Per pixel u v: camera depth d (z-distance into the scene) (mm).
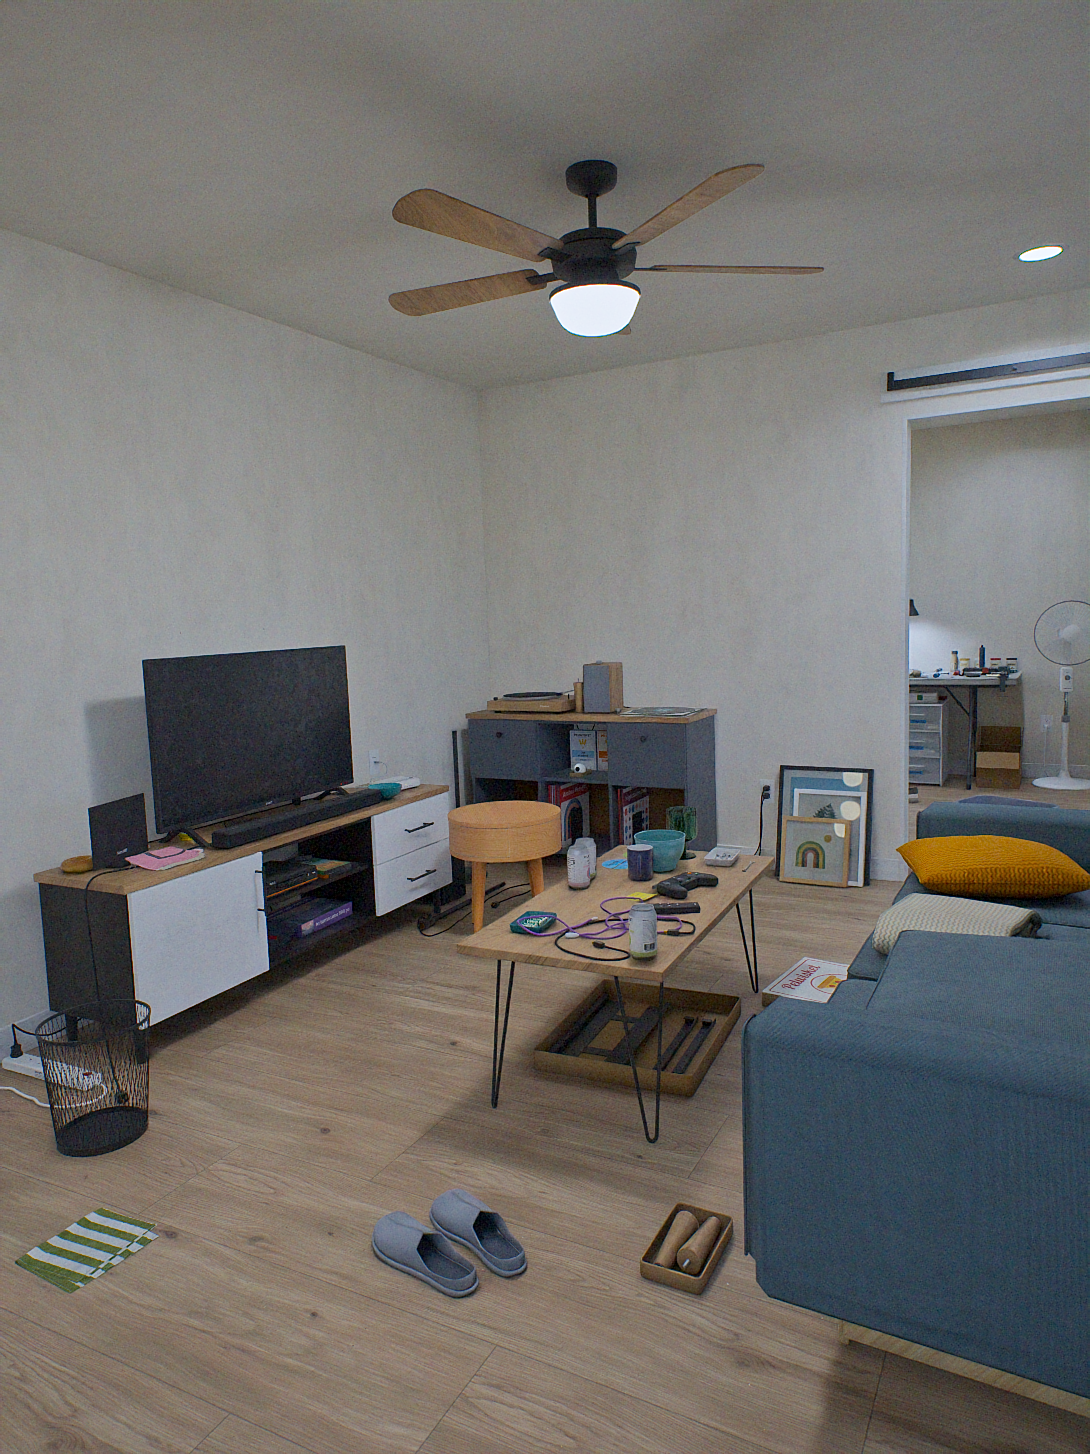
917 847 2881
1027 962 1812
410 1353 1740
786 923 3944
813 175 2753
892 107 2400
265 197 2764
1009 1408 1589
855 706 4481
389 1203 2174
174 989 2943
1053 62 2242
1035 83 2328
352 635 4347
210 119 2337
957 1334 1408
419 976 3511
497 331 4127
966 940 1941
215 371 3640
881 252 3382
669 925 2572
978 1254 1380
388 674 4580
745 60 2166
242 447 3761
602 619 5019
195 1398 1666
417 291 2875
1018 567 6767
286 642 3986
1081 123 2536
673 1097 2587
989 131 2550
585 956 2355
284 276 3392
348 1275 1947
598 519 4965
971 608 6932
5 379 2944
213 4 1914
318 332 4058
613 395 4852
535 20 1992
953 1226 1392
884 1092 1418
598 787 5077
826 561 4467
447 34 2028
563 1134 2426
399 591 4642
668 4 1958
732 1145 2352
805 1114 1476
